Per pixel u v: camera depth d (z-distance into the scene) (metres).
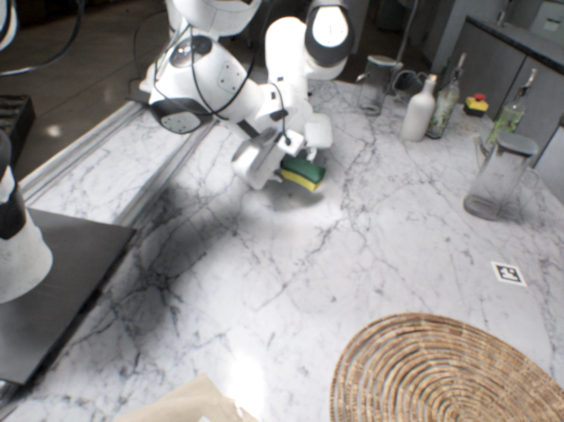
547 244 0.871
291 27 0.803
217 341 0.549
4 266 0.494
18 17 4.214
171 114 0.602
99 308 0.565
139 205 0.727
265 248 0.725
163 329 0.552
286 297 0.634
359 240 0.785
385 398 0.501
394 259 0.751
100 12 5.382
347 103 1.459
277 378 0.515
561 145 1.199
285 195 0.881
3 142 0.455
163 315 0.571
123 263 0.644
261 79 1.549
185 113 0.601
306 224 0.803
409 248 0.786
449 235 0.844
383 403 0.497
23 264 0.516
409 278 0.713
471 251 0.808
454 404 0.509
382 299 0.660
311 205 0.863
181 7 0.447
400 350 0.580
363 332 0.584
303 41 0.813
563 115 1.196
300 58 0.812
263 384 0.506
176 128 0.641
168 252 0.680
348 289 0.668
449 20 4.883
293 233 0.773
